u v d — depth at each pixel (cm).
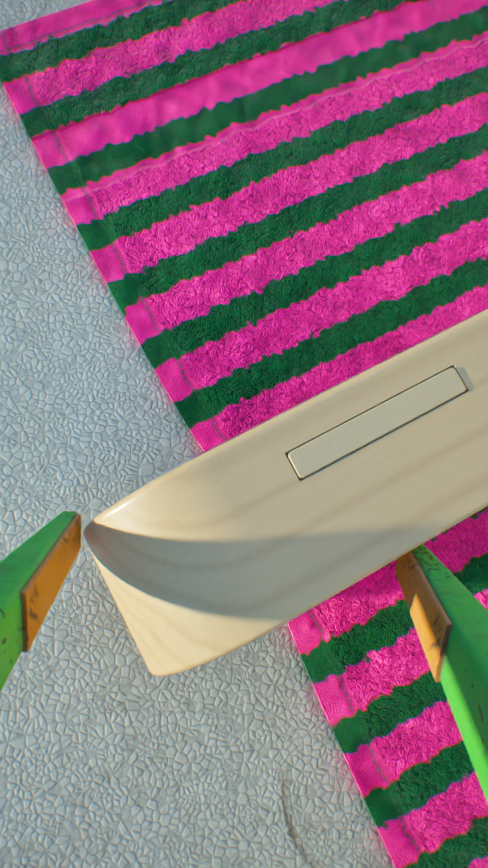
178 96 24.5
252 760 20.7
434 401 15.1
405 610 21.9
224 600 13.9
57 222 23.3
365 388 15.0
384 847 20.7
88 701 20.5
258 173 24.3
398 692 21.3
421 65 26.1
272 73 25.2
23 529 21.2
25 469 21.6
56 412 22.0
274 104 24.9
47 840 19.6
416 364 15.3
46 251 23.1
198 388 22.4
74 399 22.2
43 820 19.7
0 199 23.2
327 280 23.8
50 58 24.1
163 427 22.4
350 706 21.0
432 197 25.0
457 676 11.9
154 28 24.9
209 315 23.0
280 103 25.0
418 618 14.3
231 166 24.2
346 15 26.1
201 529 14.0
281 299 23.4
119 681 20.7
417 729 21.1
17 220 23.2
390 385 15.1
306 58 25.5
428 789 20.8
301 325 23.3
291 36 25.6
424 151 25.3
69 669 20.6
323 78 25.4
